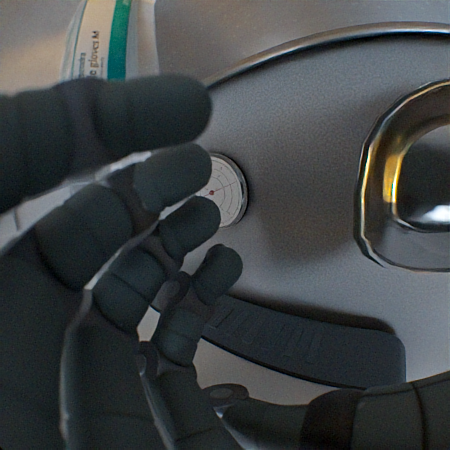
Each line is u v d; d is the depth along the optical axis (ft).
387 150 0.202
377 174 0.196
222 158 0.378
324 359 0.252
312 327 0.333
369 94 0.221
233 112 0.370
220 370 0.269
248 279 0.474
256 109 0.342
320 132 0.291
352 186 0.287
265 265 0.433
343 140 0.273
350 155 0.274
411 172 0.216
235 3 0.263
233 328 0.361
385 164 0.217
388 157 0.223
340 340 0.282
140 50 0.395
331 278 0.350
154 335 0.165
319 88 0.265
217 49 0.332
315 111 0.284
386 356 0.208
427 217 0.213
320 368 0.236
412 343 0.251
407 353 0.259
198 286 0.210
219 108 0.385
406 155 0.214
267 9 0.239
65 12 0.433
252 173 0.389
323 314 0.379
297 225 0.365
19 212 0.561
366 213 0.195
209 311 0.219
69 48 0.405
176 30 0.366
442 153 0.171
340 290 0.344
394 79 0.184
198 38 0.344
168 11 0.355
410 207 0.230
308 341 0.301
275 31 0.255
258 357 0.285
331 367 0.231
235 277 0.227
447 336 0.189
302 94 0.285
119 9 0.403
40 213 0.665
